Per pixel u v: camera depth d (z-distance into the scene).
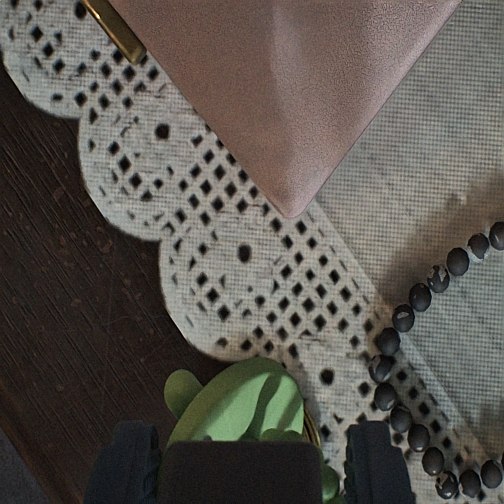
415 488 0.355
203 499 0.183
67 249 0.363
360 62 0.299
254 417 0.269
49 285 0.363
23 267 0.364
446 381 0.354
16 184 0.363
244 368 0.262
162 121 0.359
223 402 0.257
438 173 0.353
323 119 0.299
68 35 0.360
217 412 0.257
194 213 0.358
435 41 0.353
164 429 0.362
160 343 0.361
